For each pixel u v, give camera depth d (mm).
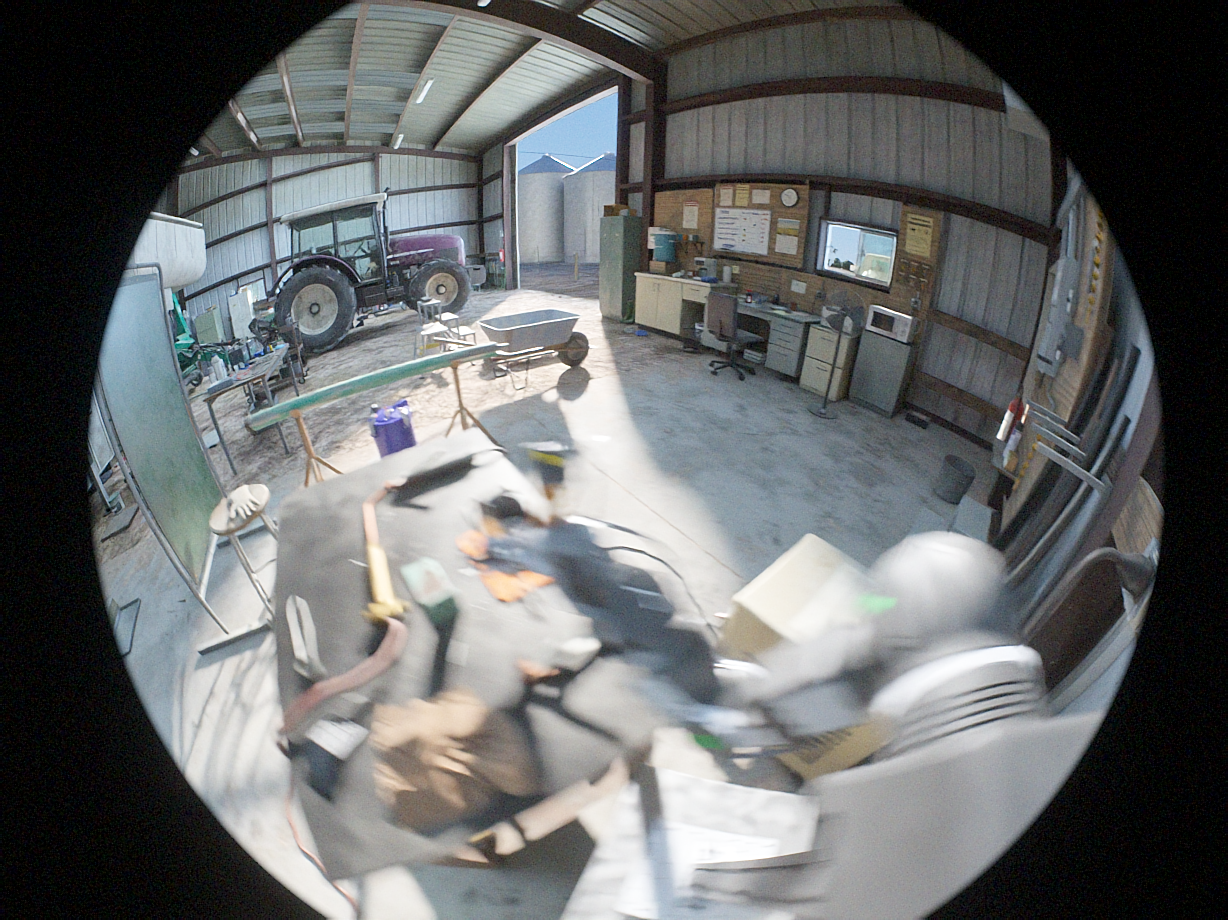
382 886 502
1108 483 390
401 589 619
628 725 449
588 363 4329
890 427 3237
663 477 2420
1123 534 288
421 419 3078
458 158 9470
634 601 307
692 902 382
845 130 2839
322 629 512
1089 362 667
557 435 2850
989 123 1493
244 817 460
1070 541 775
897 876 59
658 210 5330
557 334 3618
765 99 3334
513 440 2775
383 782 325
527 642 557
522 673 493
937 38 1214
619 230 5576
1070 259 798
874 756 935
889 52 1789
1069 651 464
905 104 2110
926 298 2933
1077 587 460
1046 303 1792
